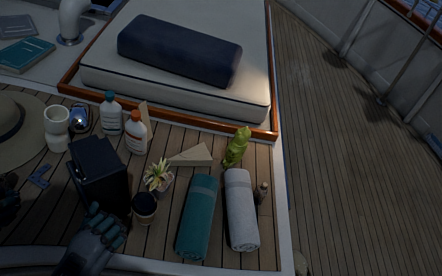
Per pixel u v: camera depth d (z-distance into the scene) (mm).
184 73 990
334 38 3329
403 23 2664
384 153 2235
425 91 2552
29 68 873
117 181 559
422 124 2591
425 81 2550
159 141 904
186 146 934
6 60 834
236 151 887
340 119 2373
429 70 2508
